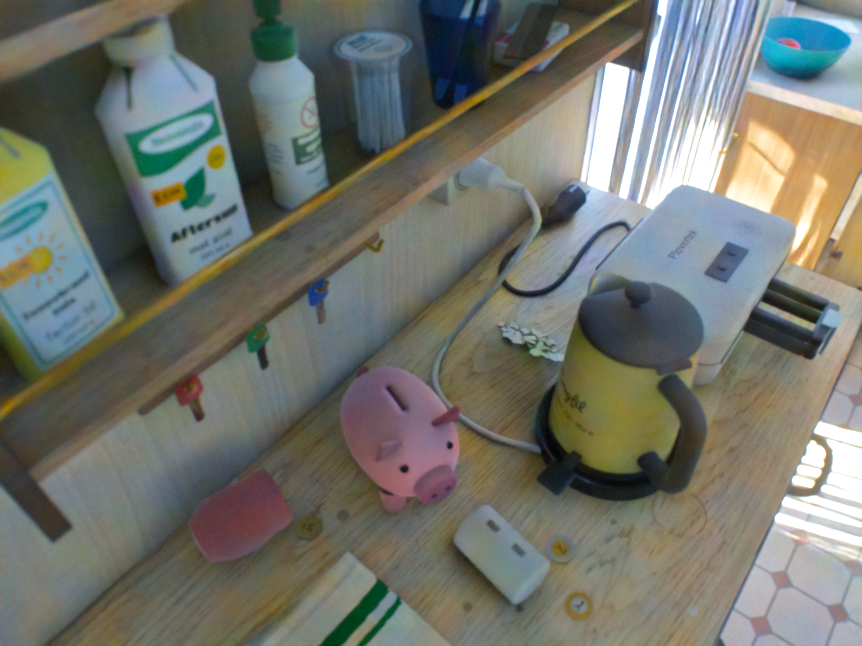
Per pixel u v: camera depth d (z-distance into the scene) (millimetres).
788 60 1322
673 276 722
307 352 666
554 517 619
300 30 482
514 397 721
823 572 1424
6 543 469
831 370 736
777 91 1336
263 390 636
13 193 305
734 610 1374
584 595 563
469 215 810
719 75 1200
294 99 421
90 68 374
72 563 531
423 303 815
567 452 633
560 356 743
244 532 564
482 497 636
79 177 397
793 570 1430
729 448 667
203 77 362
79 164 394
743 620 1358
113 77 338
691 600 559
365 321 727
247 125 483
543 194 959
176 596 572
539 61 560
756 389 720
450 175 523
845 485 1574
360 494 641
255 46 403
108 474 522
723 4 1038
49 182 321
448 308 821
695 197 826
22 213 313
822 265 1493
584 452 614
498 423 697
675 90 1032
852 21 1587
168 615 560
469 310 818
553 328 793
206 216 404
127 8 267
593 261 878
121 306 412
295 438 689
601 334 543
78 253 350
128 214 436
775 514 615
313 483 651
